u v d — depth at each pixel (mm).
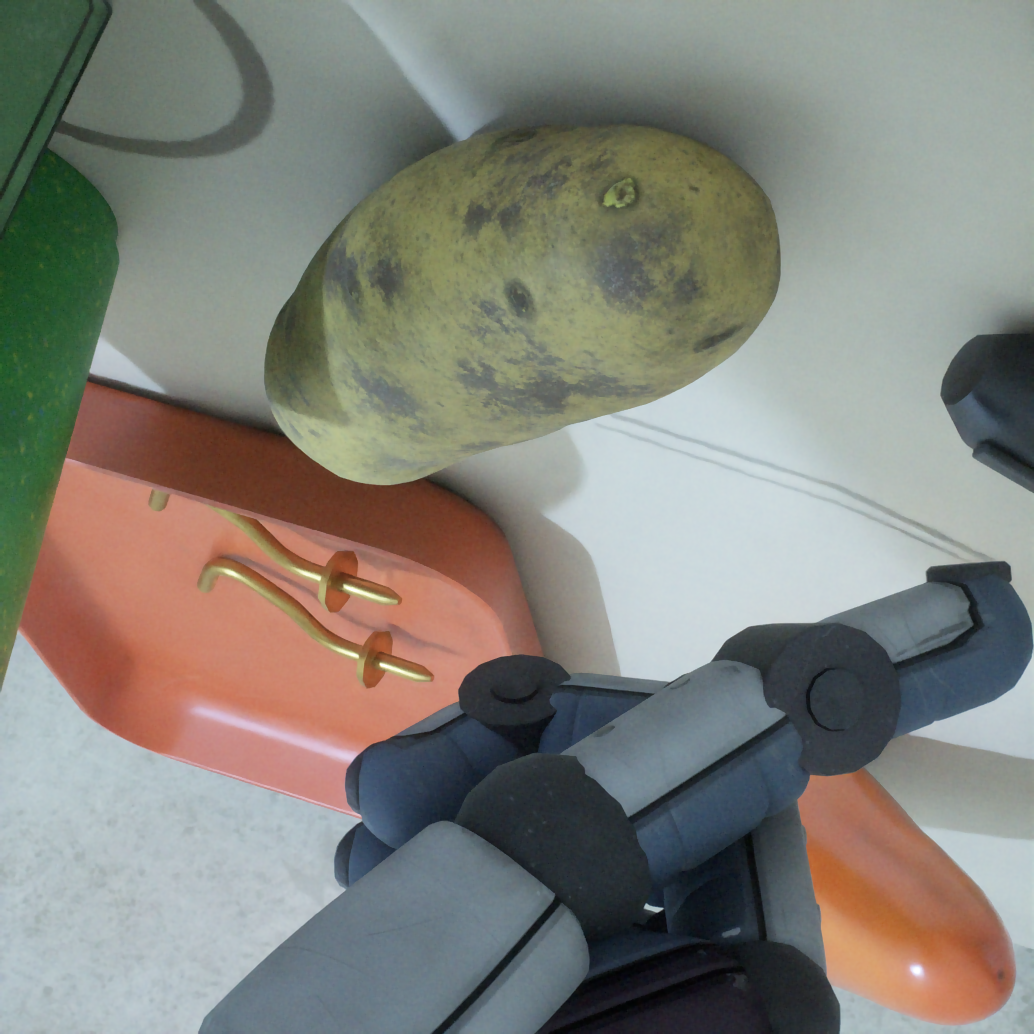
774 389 397
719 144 338
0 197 347
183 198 408
